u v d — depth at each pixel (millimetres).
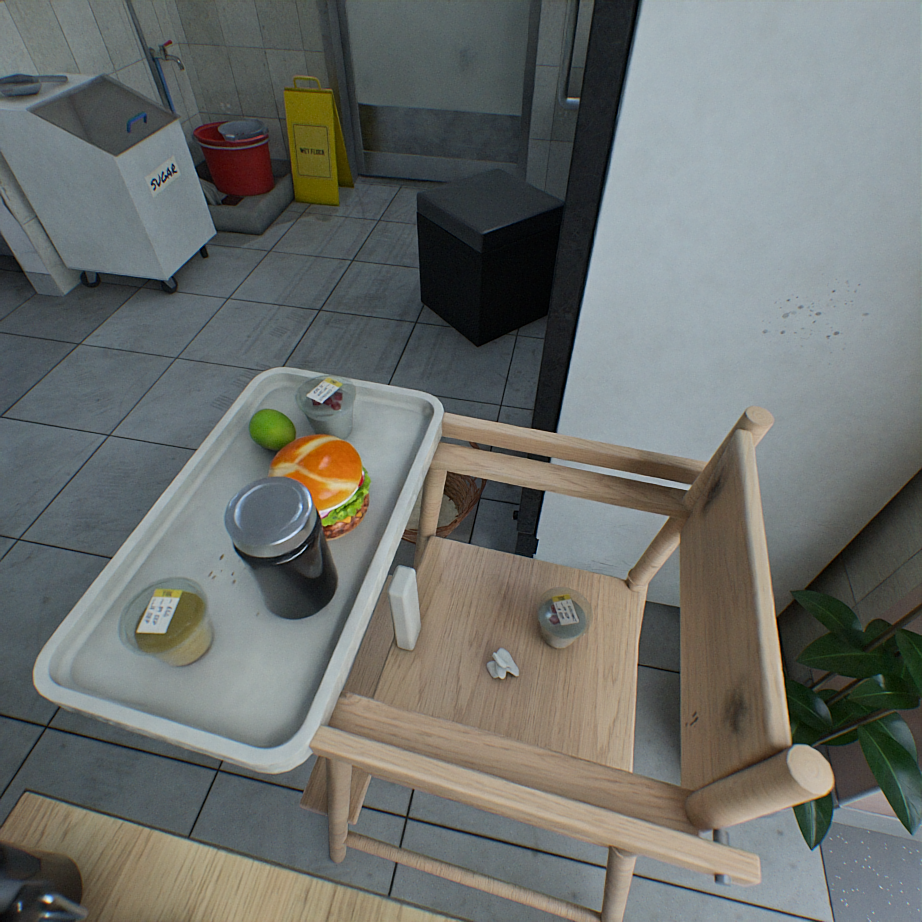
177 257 2227
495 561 846
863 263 674
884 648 742
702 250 702
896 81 544
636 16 574
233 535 445
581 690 719
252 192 2843
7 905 251
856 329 736
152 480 1643
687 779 489
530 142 2698
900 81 543
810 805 836
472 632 771
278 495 473
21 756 1150
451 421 708
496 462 705
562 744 676
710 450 944
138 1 2430
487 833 1065
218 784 1118
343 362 2014
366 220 2757
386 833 1064
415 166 3007
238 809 1089
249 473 669
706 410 884
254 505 466
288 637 533
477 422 707
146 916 429
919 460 870
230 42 2648
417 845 1052
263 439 665
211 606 554
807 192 630
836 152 597
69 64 2157
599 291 772
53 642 508
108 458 1700
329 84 2687
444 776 441
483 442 718
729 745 416
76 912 271
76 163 1896
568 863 1034
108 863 451
